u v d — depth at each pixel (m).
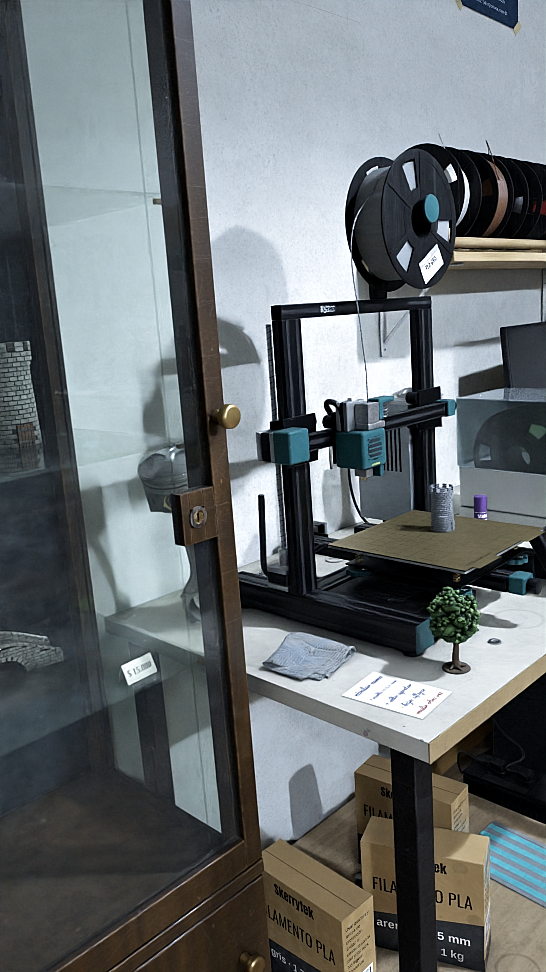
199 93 1.303
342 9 1.529
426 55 1.737
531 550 1.288
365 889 1.328
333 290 1.592
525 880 1.471
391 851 1.292
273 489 1.524
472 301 1.972
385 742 0.882
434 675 0.989
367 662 1.039
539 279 2.215
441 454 1.939
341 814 1.710
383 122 1.653
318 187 1.530
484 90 1.919
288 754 1.635
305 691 0.972
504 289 2.080
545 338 1.968
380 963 1.311
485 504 1.493
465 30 1.836
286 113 1.450
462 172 1.560
